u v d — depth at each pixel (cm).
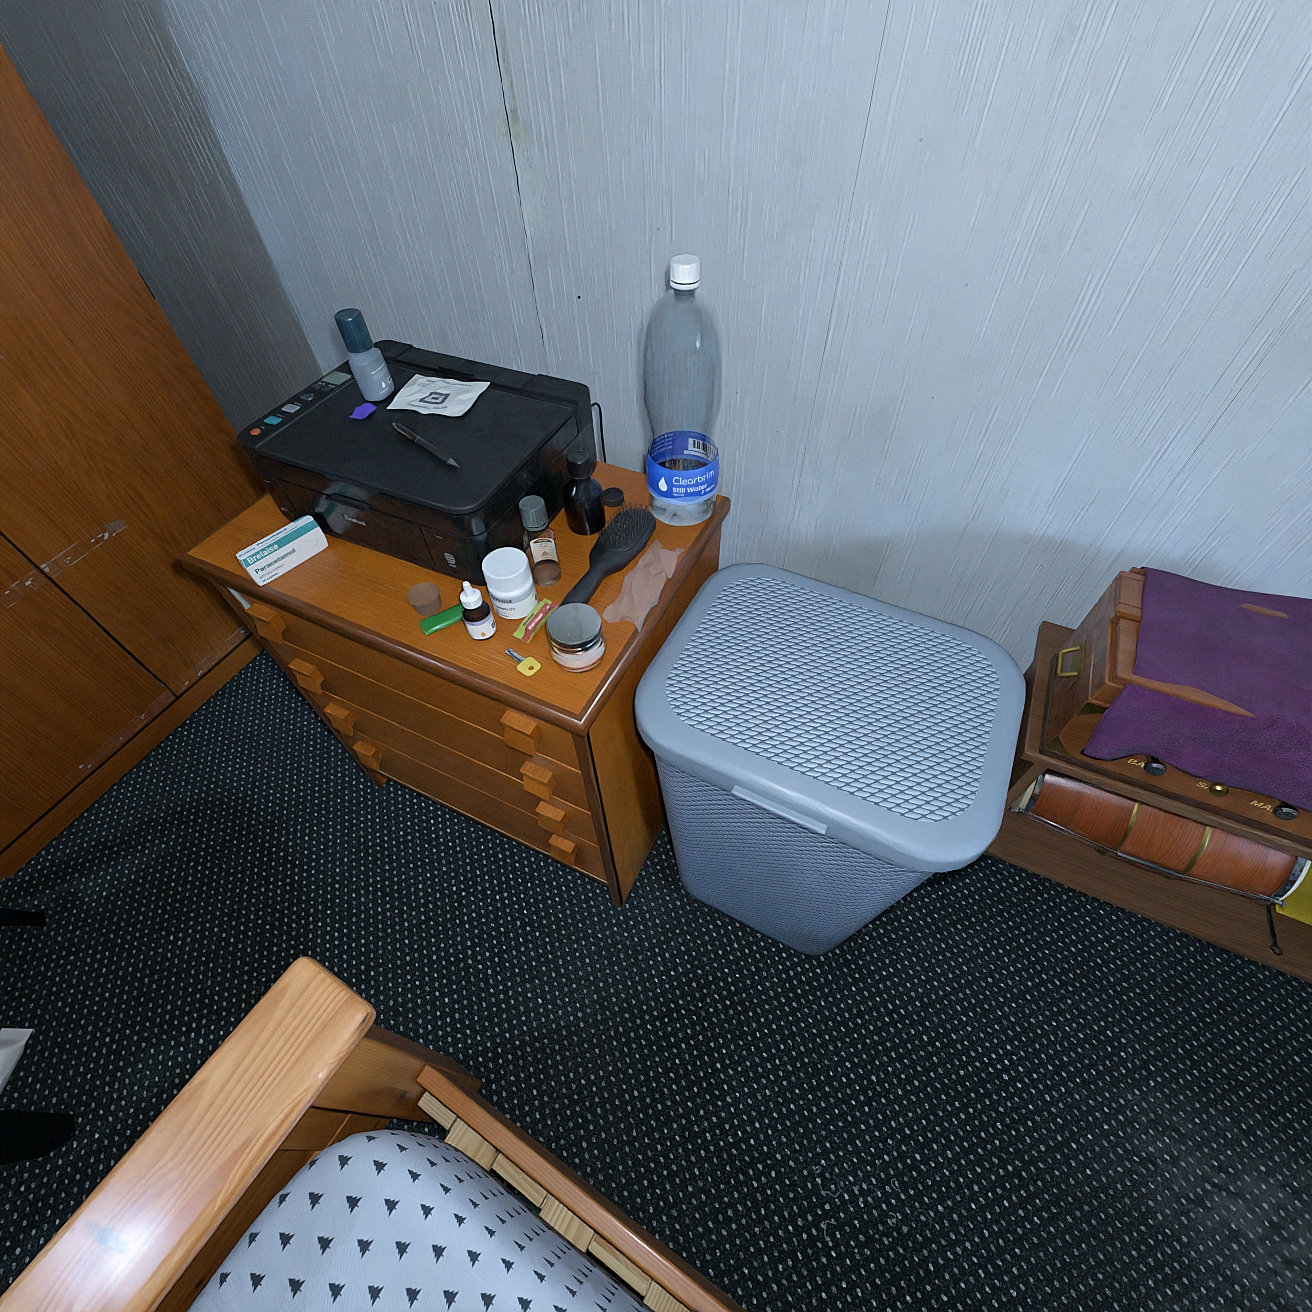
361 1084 69.2
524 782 90.2
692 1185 98.1
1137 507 94.9
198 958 119.7
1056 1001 112.9
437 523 74.0
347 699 105.2
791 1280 91.3
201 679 153.5
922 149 76.3
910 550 117.9
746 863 93.1
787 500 121.9
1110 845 112.7
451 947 120.2
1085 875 119.2
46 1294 47.9
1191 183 68.6
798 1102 104.3
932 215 80.5
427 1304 56.3
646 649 83.6
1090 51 65.1
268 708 155.2
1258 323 74.4
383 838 133.9
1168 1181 97.4
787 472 117.4
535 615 75.8
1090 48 64.9
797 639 80.2
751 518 129.0
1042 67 67.3
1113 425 88.5
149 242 148.7
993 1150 100.1
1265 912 114.5
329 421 82.4
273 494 85.3
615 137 89.9
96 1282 48.3
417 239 116.2
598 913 123.6
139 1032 112.3
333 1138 76.1
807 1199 96.8
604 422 127.8
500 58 89.0
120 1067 109.0
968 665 77.6
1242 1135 100.7
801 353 100.4
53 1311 47.4
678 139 86.7
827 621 82.2
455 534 74.1
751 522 129.8
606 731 79.9
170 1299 61.9
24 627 117.4
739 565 90.1
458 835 134.0
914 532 114.7
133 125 126.0
